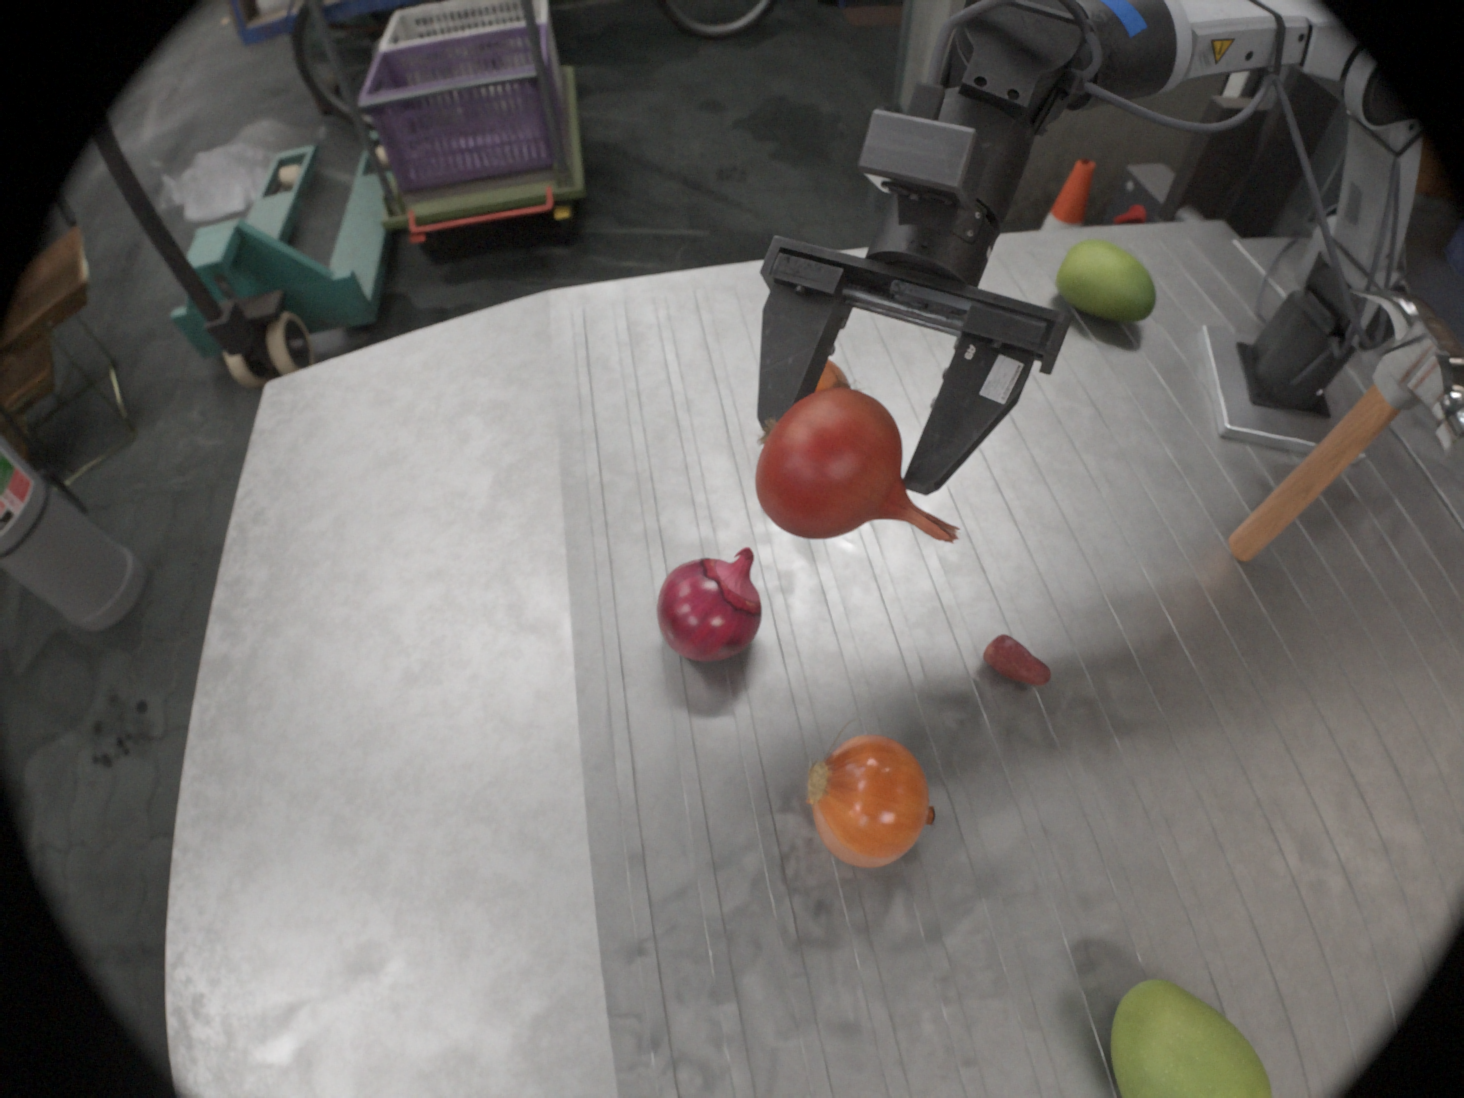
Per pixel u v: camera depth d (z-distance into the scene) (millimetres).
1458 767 466
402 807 486
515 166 1944
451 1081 391
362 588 589
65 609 1317
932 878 443
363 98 1668
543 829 464
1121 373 682
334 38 2996
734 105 2581
